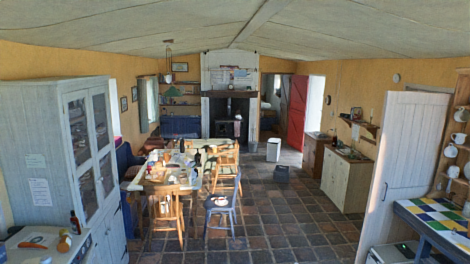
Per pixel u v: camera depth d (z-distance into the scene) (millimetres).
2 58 1644
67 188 1688
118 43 2856
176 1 1532
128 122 4477
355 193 3898
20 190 1663
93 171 2072
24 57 1818
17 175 1635
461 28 1608
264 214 3935
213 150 4316
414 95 2232
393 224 2584
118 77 3978
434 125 2339
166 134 7157
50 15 1267
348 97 4538
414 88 3113
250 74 6127
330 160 4393
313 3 1790
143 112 5095
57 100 1538
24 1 1061
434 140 2380
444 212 2206
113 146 2497
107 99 2363
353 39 2733
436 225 2012
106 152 2340
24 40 1714
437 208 2275
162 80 6932
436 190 2453
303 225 3672
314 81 6419
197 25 2532
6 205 1661
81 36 2007
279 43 4208
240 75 5931
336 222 3749
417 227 2122
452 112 2249
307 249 3173
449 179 2266
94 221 2044
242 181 5049
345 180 3880
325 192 4588
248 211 4003
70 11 1273
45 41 1860
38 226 1687
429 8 1359
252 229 3559
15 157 1603
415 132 2338
